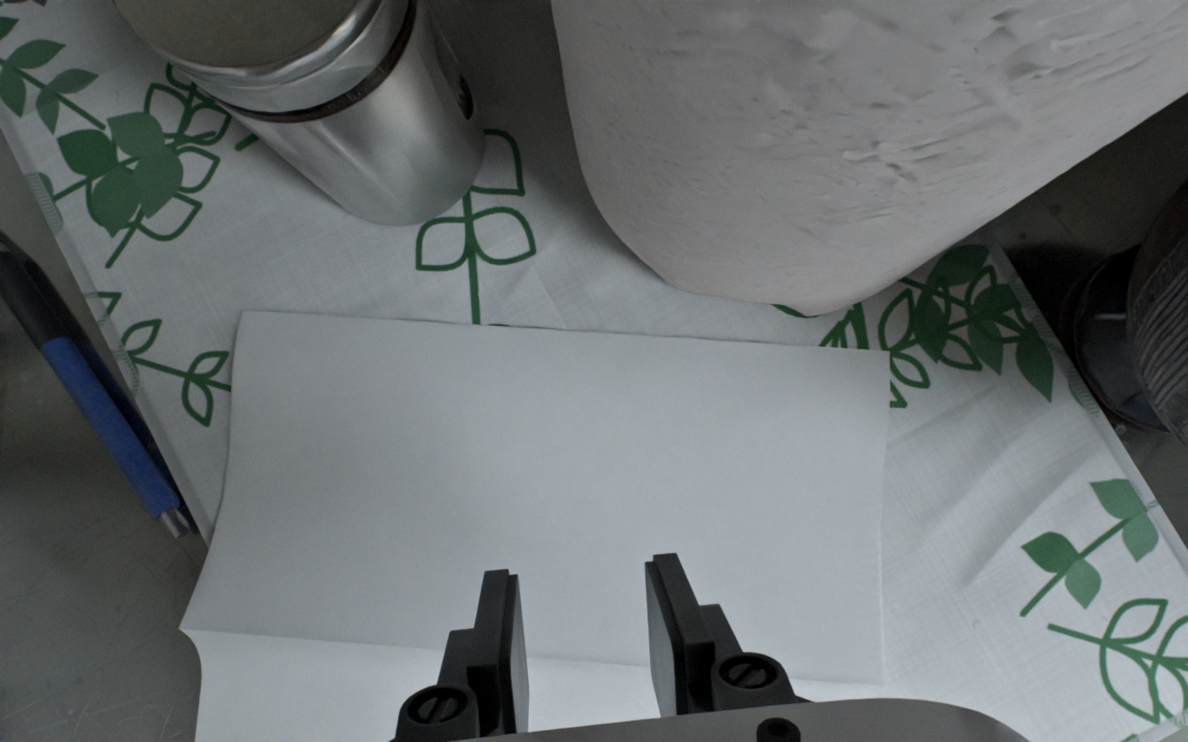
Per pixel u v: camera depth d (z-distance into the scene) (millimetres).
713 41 104
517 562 251
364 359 258
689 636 126
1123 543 249
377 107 185
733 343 257
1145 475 252
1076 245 259
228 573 249
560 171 265
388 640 238
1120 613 248
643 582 248
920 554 251
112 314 266
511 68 268
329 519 256
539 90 267
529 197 264
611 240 262
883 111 104
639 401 254
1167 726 245
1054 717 246
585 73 156
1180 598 247
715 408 253
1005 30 82
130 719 256
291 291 264
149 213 268
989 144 111
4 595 261
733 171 141
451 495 257
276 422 259
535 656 237
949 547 251
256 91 163
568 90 193
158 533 261
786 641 240
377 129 194
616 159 181
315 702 253
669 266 229
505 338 258
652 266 243
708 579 248
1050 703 246
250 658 251
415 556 251
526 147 266
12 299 258
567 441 256
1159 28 81
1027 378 254
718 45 104
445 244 264
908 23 84
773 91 109
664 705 144
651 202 186
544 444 256
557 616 243
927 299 257
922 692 248
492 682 122
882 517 252
